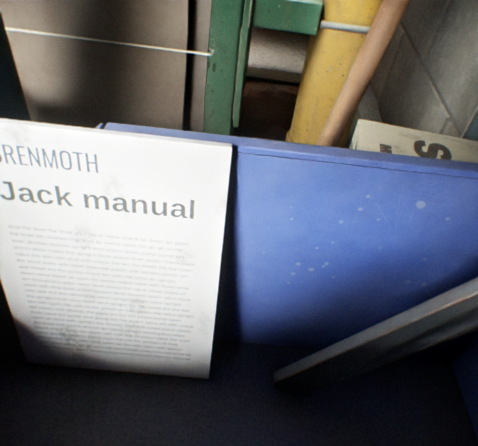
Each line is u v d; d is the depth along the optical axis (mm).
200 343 325
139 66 439
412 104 933
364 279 310
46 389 334
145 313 307
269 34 1481
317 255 294
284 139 984
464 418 351
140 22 417
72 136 228
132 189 246
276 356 373
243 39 733
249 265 305
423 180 245
